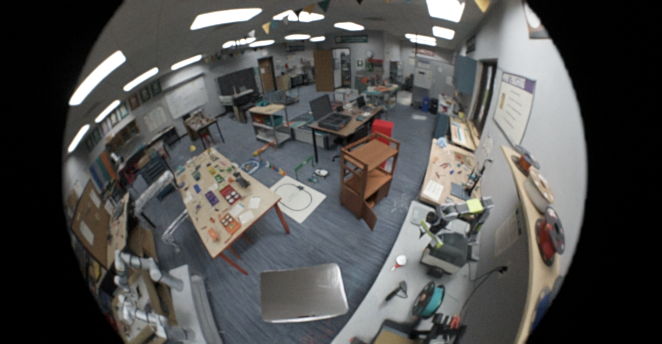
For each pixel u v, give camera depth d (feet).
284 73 26.659
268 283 2.383
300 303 2.114
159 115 12.742
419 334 1.318
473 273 2.064
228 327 3.154
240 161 10.655
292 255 5.581
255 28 9.653
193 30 4.739
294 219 6.865
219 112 20.421
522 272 0.688
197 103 16.938
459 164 4.477
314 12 7.975
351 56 18.765
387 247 5.523
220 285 4.411
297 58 27.819
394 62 18.767
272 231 6.421
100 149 5.347
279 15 7.518
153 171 6.824
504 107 2.514
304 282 2.414
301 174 9.136
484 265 1.914
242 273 4.923
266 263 5.310
